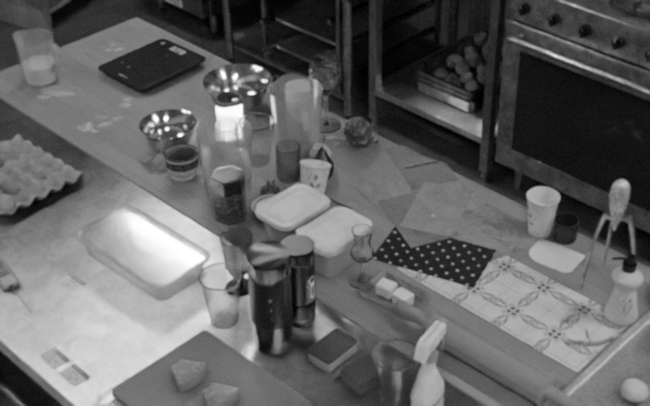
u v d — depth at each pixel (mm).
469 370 2317
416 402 2138
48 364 2352
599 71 3655
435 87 4498
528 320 2441
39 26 5553
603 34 3663
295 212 2620
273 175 2936
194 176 2934
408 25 5201
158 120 3079
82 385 2300
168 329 2439
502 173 4447
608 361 2330
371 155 3008
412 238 2690
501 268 2594
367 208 2804
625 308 2387
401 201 2822
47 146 3074
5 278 2564
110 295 2538
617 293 2382
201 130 3131
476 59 4565
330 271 2558
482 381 2289
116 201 2848
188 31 5549
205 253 2662
